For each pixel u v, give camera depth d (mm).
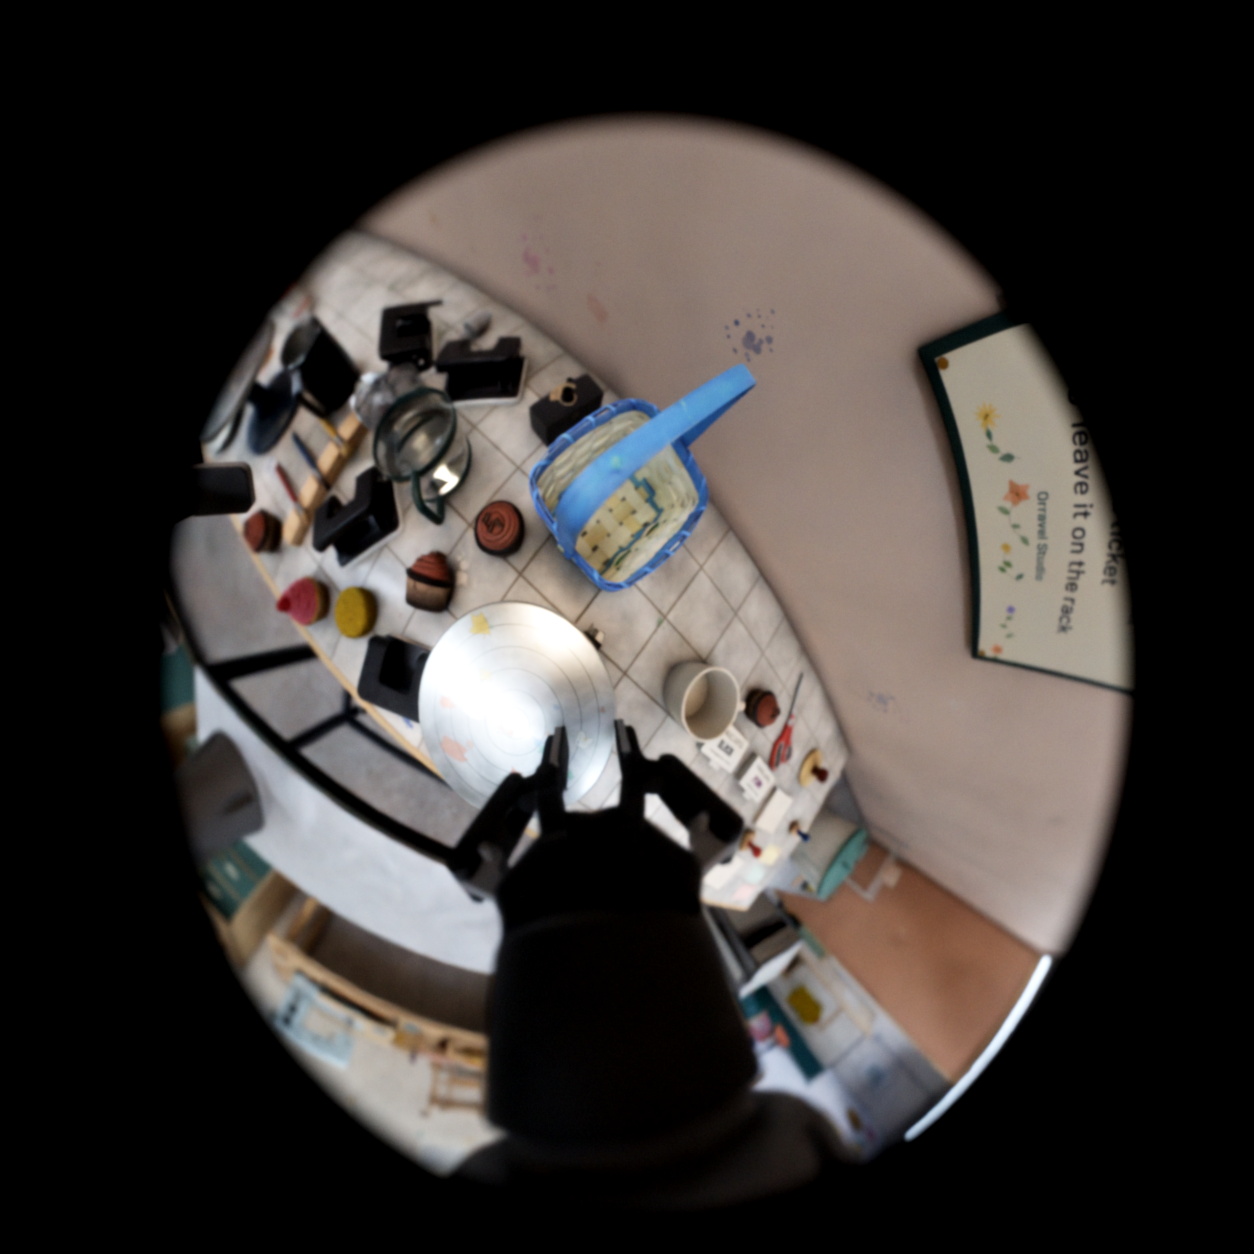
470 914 366
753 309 116
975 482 82
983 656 153
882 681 363
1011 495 59
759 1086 1032
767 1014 1875
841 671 454
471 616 197
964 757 257
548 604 331
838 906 1154
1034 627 80
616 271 129
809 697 544
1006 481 57
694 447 312
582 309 186
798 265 65
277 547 144
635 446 120
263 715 548
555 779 123
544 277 150
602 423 215
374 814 306
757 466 269
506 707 220
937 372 57
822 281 66
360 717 865
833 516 241
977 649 158
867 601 286
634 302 159
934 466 110
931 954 520
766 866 623
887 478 156
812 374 136
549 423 249
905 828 693
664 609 388
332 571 203
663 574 378
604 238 95
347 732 837
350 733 846
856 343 89
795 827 603
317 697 740
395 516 225
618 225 80
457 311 176
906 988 506
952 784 320
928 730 318
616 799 413
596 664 243
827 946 1030
